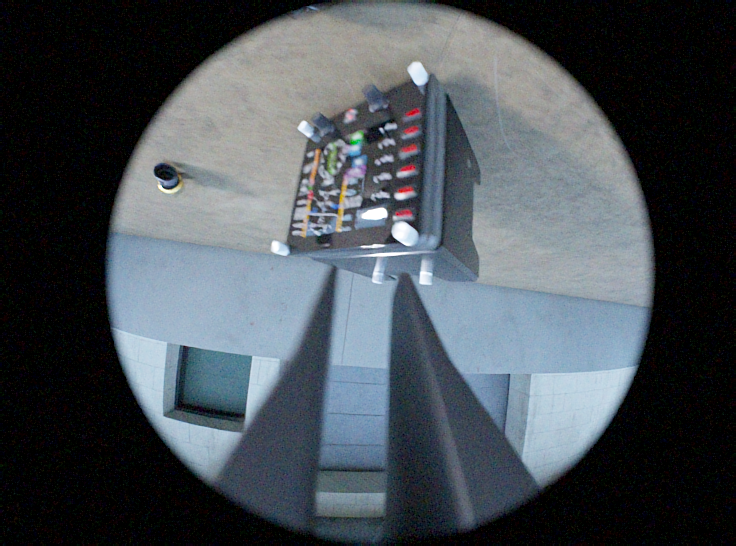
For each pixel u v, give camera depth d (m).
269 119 0.164
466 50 0.103
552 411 2.804
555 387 2.862
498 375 3.205
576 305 0.821
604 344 0.823
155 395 2.051
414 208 0.099
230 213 0.367
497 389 3.162
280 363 2.382
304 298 0.657
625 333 0.857
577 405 2.889
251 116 0.161
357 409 2.809
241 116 0.161
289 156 0.209
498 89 0.122
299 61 0.118
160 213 0.389
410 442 0.051
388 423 0.070
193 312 0.597
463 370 0.705
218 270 0.626
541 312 0.786
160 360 2.125
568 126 0.136
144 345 2.111
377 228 0.108
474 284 0.755
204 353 2.533
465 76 0.118
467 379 3.118
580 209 0.234
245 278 0.637
